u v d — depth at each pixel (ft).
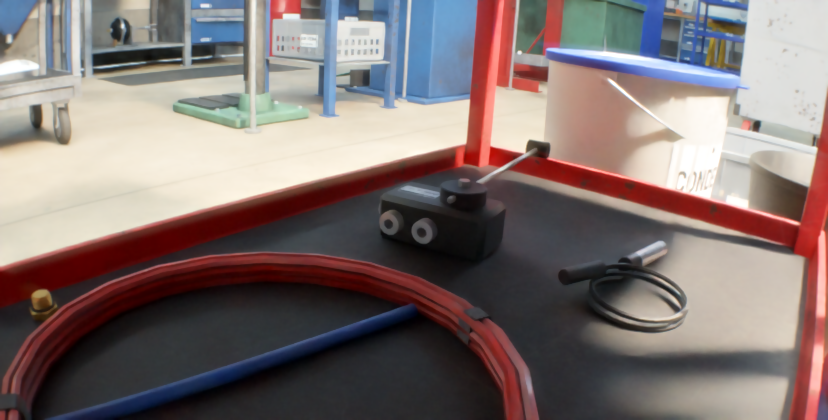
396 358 1.155
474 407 1.016
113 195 3.900
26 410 0.795
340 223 1.864
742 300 1.467
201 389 0.978
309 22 7.228
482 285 1.498
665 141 2.498
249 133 6.030
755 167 2.416
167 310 1.255
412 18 8.605
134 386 0.977
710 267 1.683
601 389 1.078
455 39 8.910
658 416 0.994
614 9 13.433
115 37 11.735
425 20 8.460
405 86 8.707
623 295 1.479
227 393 0.997
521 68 11.988
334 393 1.030
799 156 2.752
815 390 0.895
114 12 12.819
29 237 3.065
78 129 6.002
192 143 5.516
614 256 1.733
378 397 1.028
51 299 1.184
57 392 0.916
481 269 1.592
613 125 2.559
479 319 1.191
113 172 4.444
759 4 6.359
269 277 1.429
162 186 4.163
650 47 19.838
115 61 13.264
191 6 12.422
